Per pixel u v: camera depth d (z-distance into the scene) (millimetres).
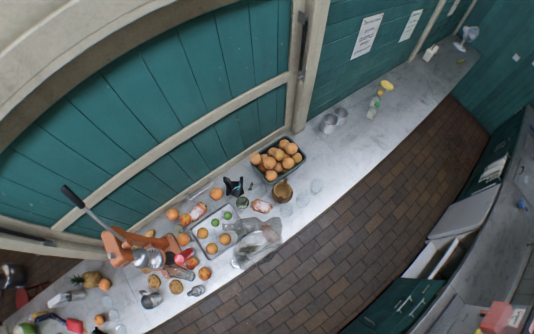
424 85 1719
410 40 1496
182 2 440
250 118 1104
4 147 342
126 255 712
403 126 1516
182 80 662
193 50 597
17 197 465
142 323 988
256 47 744
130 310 1016
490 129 2521
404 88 1689
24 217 530
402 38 1362
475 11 1779
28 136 395
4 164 373
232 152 1261
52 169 524
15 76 253
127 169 776
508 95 1994
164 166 948
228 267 1145
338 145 1449
